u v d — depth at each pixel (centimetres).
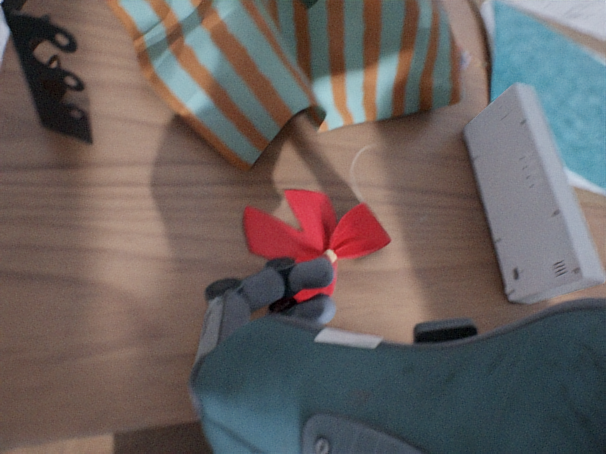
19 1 15.1
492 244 29.3
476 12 44.6
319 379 8.0
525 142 27.5
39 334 16.4
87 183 19.9
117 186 20.4
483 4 45.6
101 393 16.4
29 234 17.9
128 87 23.2
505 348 6.6
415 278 25.2
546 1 51.9
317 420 7.5
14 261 17.2
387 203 27.1
